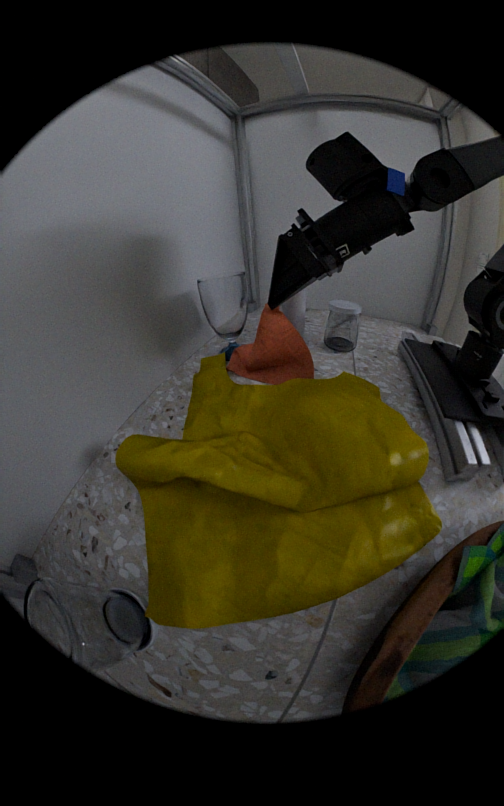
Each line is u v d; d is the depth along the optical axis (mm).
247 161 276
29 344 82
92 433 169
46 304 91
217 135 174
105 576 67
